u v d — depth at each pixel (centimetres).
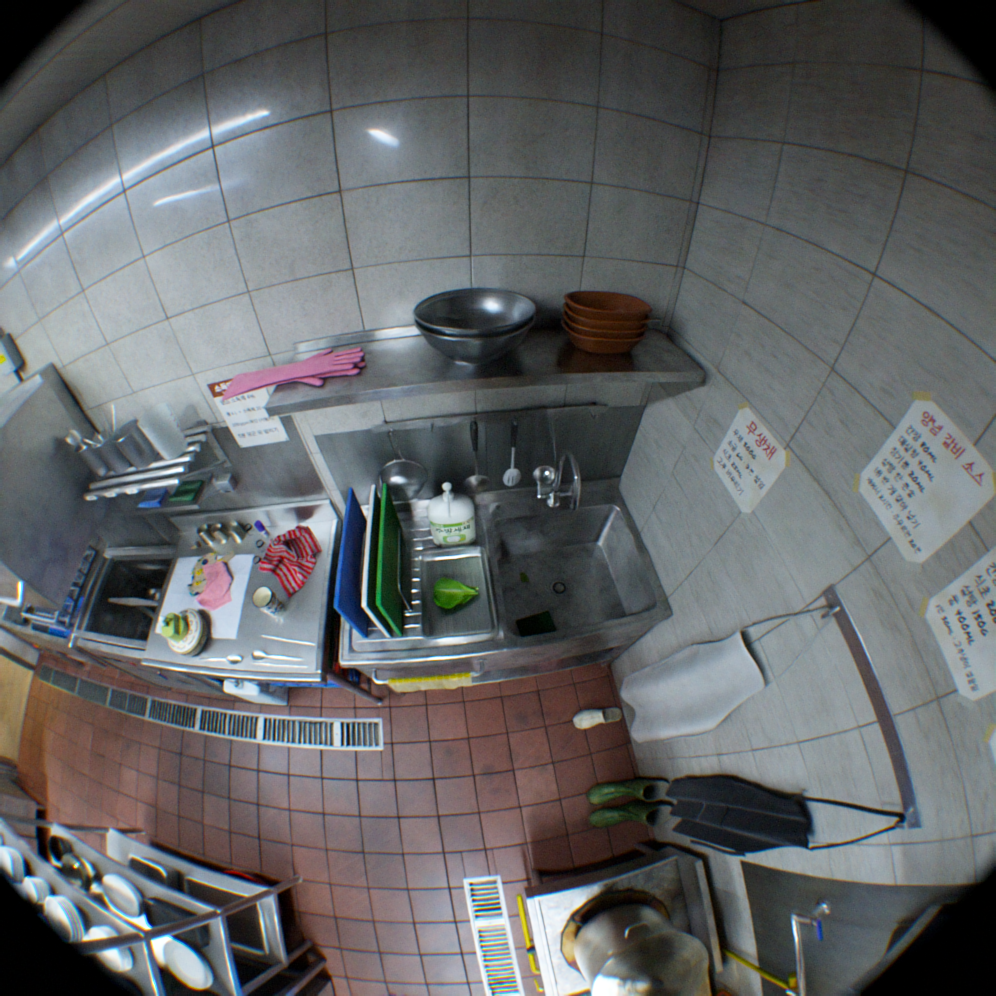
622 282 89.1
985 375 17.8
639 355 86.1
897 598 35.3
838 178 31.2
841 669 45.4
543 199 70.5
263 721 147.2
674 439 109.2
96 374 71.5
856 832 26.0
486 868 105.5
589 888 75.7
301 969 47.8
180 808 97.5
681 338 96.2
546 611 145.2
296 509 134.6
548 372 78.2
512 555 165.3
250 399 96.4
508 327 68.4
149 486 76.9
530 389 113.4
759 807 52.6
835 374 47.3
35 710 91.7
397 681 106.2
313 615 114.0
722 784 73.8
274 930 53.0
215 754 127.2
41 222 30.1
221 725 147.5
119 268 53.7
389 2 28.9
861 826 25.7
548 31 38.2
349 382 76.0
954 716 17.7
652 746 126.1
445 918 84.8
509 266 83.0
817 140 30.8
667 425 112.3
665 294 92.7
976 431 20.8
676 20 32.3
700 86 45.9
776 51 24.6
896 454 36.3
